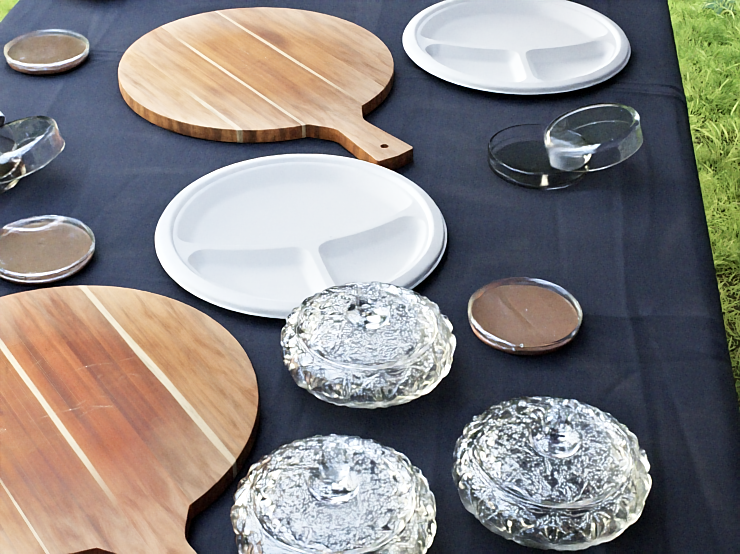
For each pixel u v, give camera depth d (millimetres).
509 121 1339
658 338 1043
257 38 1457
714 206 2555
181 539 837
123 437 916
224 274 1107
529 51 1446
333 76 1381
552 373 1005
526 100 1377
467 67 1437
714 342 1041
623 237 1162
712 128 2822
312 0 1587
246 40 1452
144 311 1037
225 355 992
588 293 1092
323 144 1295
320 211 1191
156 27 1518
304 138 1305
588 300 1084
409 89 1395
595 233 1167
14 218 1178
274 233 1160
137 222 1175
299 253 1120
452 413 966
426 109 1358
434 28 1511
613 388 991
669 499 895
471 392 986
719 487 905
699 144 2808
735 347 2228
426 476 911
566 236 1163
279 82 1368
